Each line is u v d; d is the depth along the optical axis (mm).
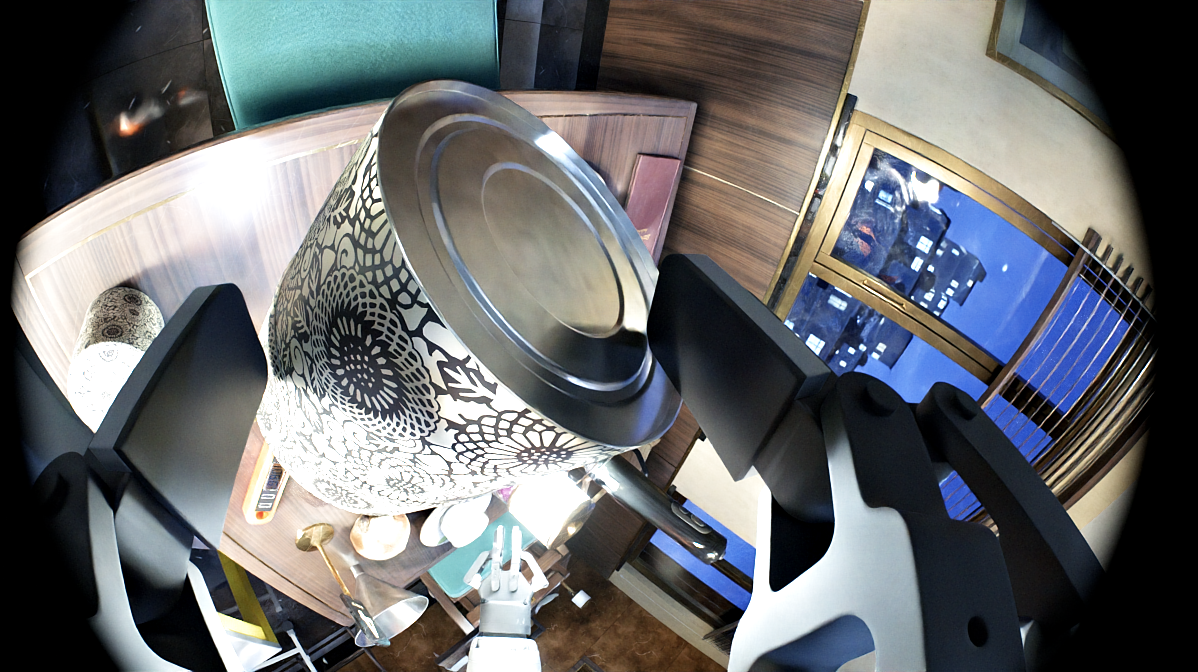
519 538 572
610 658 2485
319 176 260
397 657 2217
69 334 128
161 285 189
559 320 59
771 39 805
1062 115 364
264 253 253
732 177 1084
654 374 78
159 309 194
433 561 764
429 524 642
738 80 927
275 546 389
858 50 670
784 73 833
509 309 51
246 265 245
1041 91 383
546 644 2528
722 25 868
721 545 451
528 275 59
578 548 3091
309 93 387
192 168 174
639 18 1011
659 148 598
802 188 954
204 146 175
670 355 74
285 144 223
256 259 250
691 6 890
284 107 372
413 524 628
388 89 469
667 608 2564
